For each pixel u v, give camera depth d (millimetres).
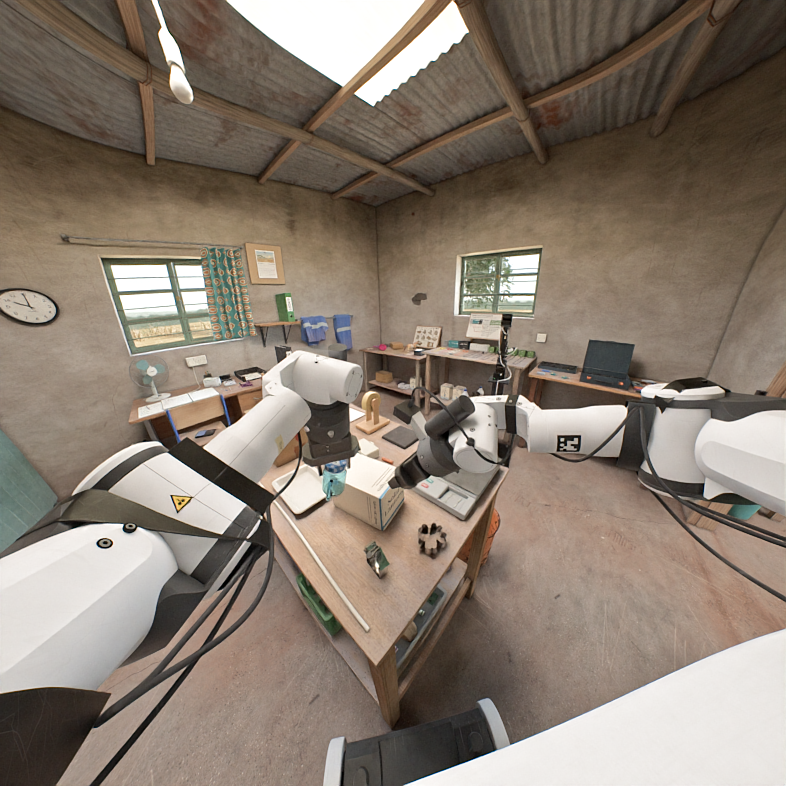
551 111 1416
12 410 1331
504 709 720
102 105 1124
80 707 77
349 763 527
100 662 85
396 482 471
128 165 1471
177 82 602
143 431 1962
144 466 158
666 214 1512
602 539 1358
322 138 1606
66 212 1321
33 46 918
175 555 146
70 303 1436
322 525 631
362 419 1239
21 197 1201
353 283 3417
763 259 1222
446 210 2702
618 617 952
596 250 1903
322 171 2254
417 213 2965
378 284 3788
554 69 1094
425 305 3318
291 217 2538
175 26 844
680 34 969
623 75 1128
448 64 1097
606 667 794
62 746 73
